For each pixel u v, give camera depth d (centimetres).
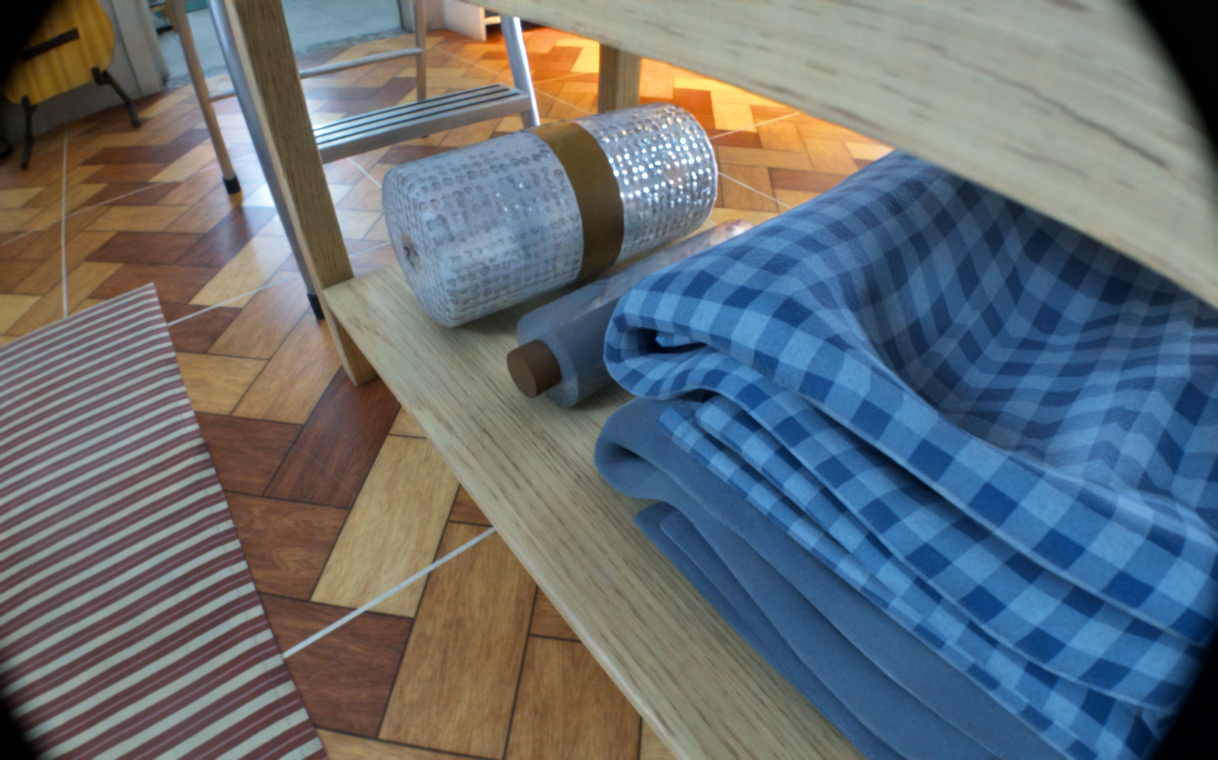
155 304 83.3
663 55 12.7
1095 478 20.1
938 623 21.3
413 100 149.1
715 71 11.8
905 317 30.8
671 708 32.2
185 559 53.1
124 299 83.9
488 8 17.2
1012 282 33.3
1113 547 16.2
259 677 45.7
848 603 26.4
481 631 50.0
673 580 38.0
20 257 95.2
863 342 25.9
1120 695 16.7
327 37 206.4
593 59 179.0
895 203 32.0
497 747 43.3
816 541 25.8
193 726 42.4
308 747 42.2
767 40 10.5
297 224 56.1
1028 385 28.6
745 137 133.1
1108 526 16.5
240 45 44.8
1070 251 32.7
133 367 72.6
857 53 9.3
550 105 146.2
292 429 66.3
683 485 33.2
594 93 153.8
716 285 26.1
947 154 8.9
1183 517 17.4
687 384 29.3
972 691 23.2
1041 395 27.6
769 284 24.9
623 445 38.2
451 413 48.4
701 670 33.8
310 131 51.3
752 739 31.0
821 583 27.2
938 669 24.0
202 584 51.3
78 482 59.0
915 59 8.6
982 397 29.7
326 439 65.3
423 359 53.2
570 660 48.4
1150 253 7.1
